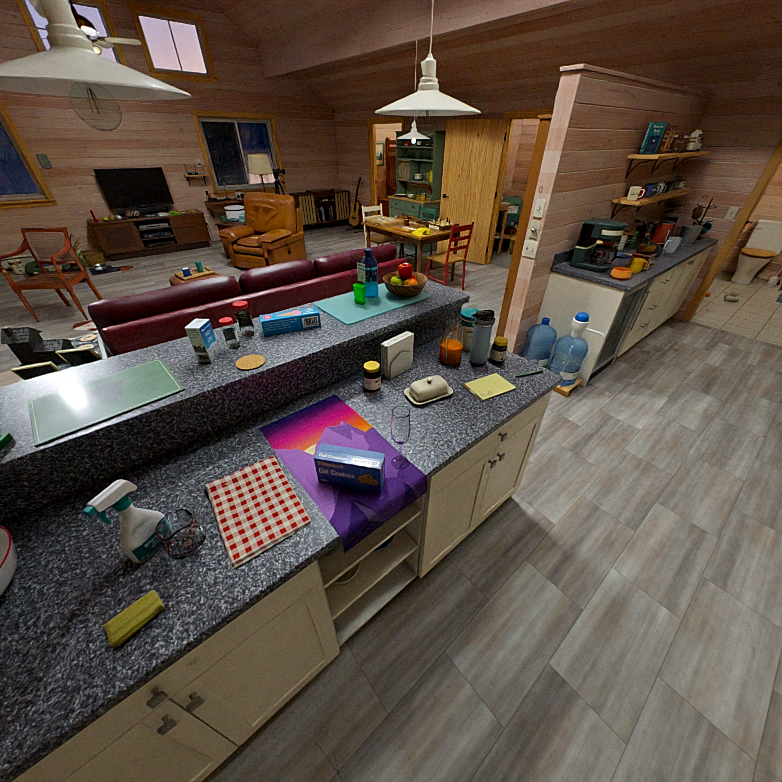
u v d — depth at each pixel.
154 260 5.965
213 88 6.022
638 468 2.260
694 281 3.893
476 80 4.634
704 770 1.188
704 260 3.694
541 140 2.626
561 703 1.321
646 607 1.592
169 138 5.951
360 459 0.968
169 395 1.059
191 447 1.154
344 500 0.987
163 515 0.878
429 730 1.258
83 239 5.841
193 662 0.786
